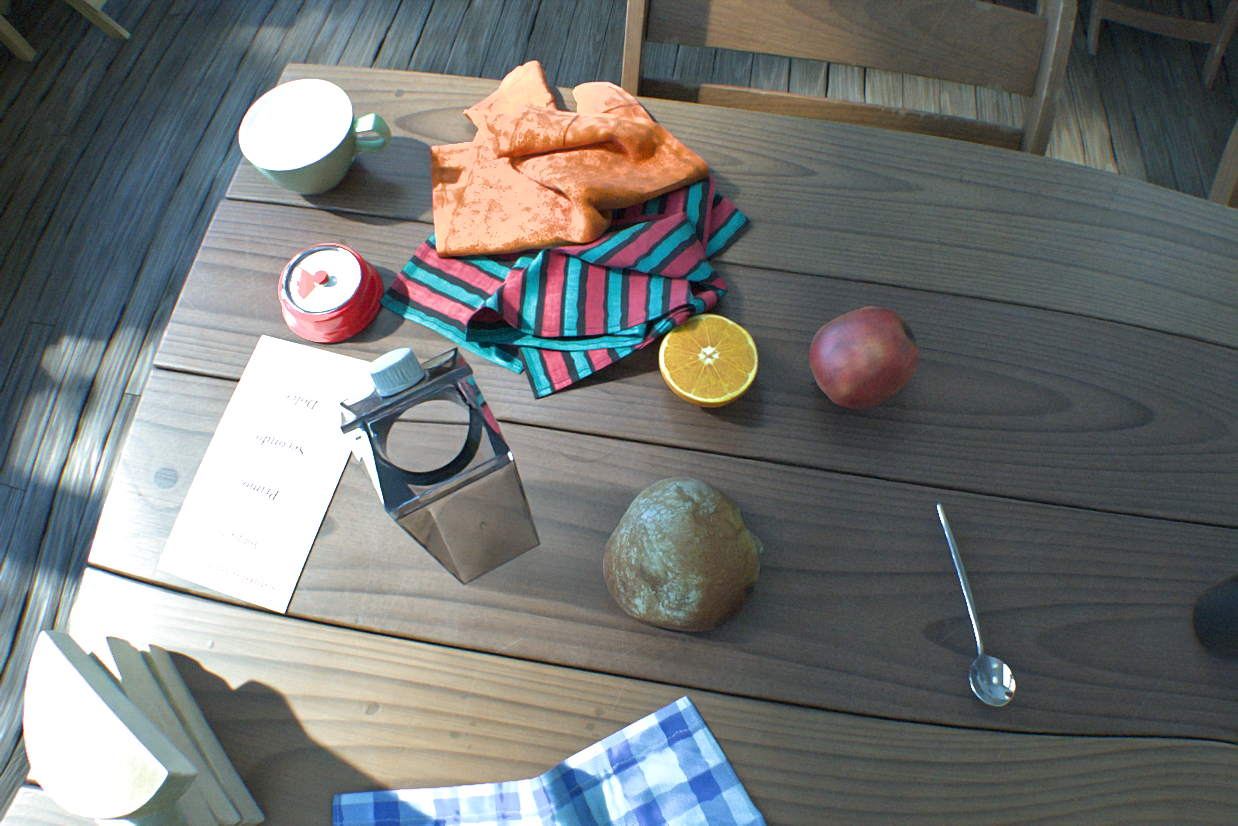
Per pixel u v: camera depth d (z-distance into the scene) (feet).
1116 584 1.801
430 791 1.636
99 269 5.117
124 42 6.039
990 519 1.869
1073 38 5.971
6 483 4.511
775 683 1.729
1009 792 1.626
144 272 5.096
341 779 1.649
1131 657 1.731
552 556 1.838
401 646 1.760
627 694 1.720
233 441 1.946
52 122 5.709
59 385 4.777
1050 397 1.990
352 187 2.251
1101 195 2.246
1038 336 2.058
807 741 1.681
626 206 2.114
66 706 1.352
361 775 1.653
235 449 1.937
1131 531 1.851
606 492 1.898
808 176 2.260
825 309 2.090
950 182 2.253
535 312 2.045
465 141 2.313
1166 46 6.015
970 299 2.101
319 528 1.866
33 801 1.599
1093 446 1.938
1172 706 1.678
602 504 1.886
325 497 1.890
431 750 1.675
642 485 1.904
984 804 1.619
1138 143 5.539
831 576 1.819
